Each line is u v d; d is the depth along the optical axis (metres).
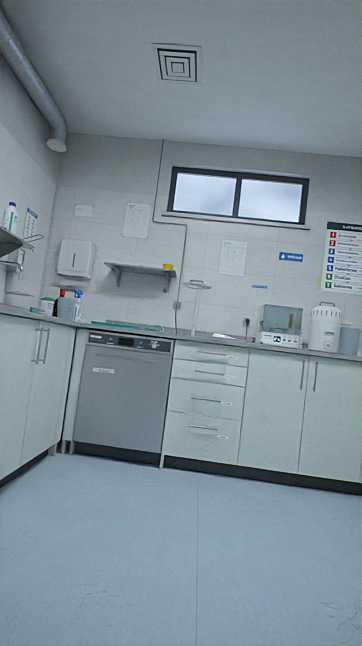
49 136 2.679
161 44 2.033
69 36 2.065
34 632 0.930
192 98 2.455
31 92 2.287
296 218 2.964
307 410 2.219
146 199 2.978
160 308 2.907
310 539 1.600
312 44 1.921
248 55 2.043
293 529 1.675
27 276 2.727
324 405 2.215
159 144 3.004
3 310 1.404
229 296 2.880
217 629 1.017
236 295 2.878
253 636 1.007
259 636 1.010
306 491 2.187
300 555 1.458
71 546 1.326
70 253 2.863
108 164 3.019
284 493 2.110
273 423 2.226
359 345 2.793
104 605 1.055
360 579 1.343
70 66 2.297
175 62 2.155
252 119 2.596
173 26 1.917
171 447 2.253
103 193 3.004
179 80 2.297
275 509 1.872
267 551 1.458
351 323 2.494
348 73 2.082
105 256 2.965
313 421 2.213
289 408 2.227
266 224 2.873
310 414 2.217
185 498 1.870
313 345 2.464
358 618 1.131
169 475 2.171
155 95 2.470
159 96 2.475
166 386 2.258
